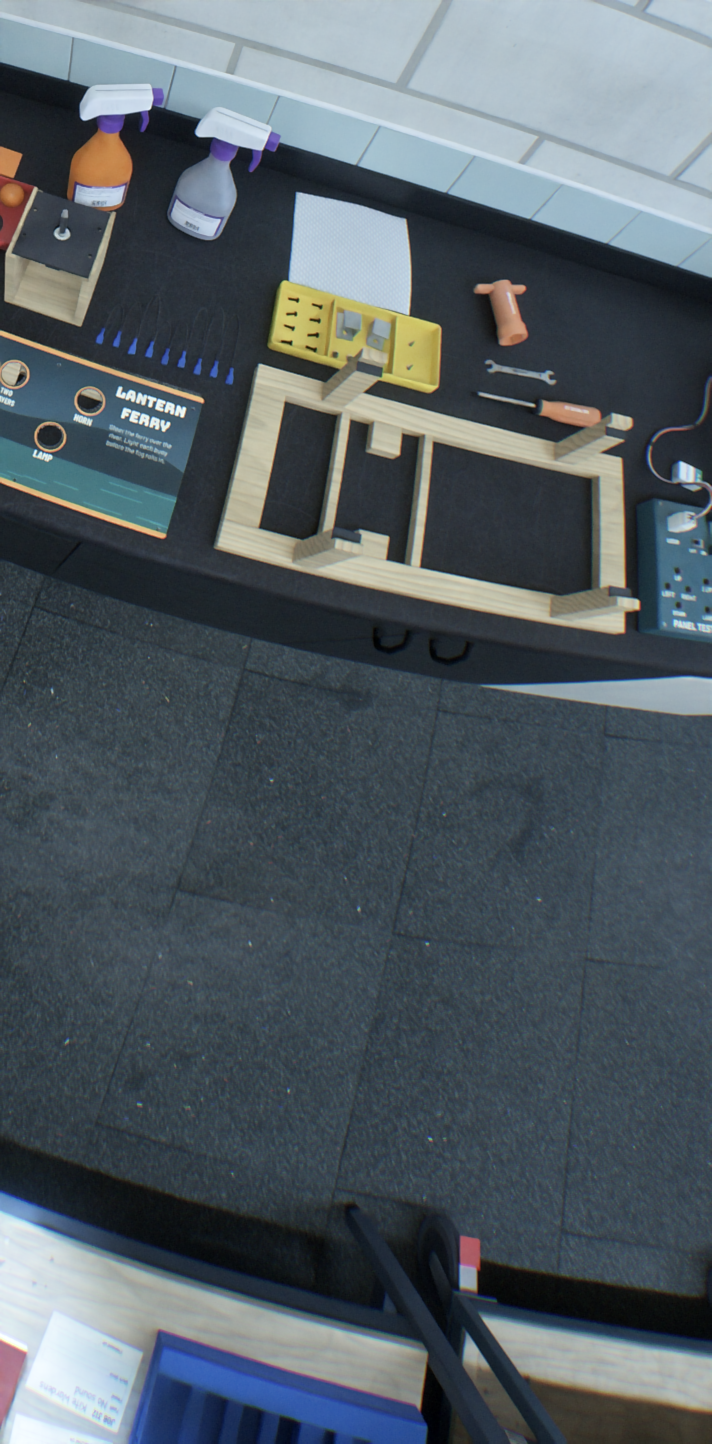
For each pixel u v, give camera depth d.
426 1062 0.679
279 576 0.673
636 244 0.844
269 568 0.680
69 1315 0.376
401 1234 0.490
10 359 0.831
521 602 0.606
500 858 0.919
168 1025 0.786
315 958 0.846
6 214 0.987
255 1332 0.347
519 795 1.000
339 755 1.124
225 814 1.067
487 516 0.692
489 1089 0.625
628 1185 0.466
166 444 0.761
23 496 0.744
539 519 0.680
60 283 0.915
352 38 0.832
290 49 0.883
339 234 0.963
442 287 0.903
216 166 0.862
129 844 1.038
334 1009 0.774
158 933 0.912
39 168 1.041
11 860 1.022
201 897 0.955
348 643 0.952
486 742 1.092
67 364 0.827
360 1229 0.485
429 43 0.790
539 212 0.887
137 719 1.214
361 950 0.844
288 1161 0.597
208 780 1.118
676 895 0.781
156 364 0.847
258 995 0.810
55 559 1.056
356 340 0.855
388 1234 0.493
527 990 0.732
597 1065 0.611
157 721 1.209
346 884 0.939
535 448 0.724
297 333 0.865
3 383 0.811
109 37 0.989
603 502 0.666
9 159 1.048
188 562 0.690
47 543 0.943
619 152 0.766
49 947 0.901
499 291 0.857
